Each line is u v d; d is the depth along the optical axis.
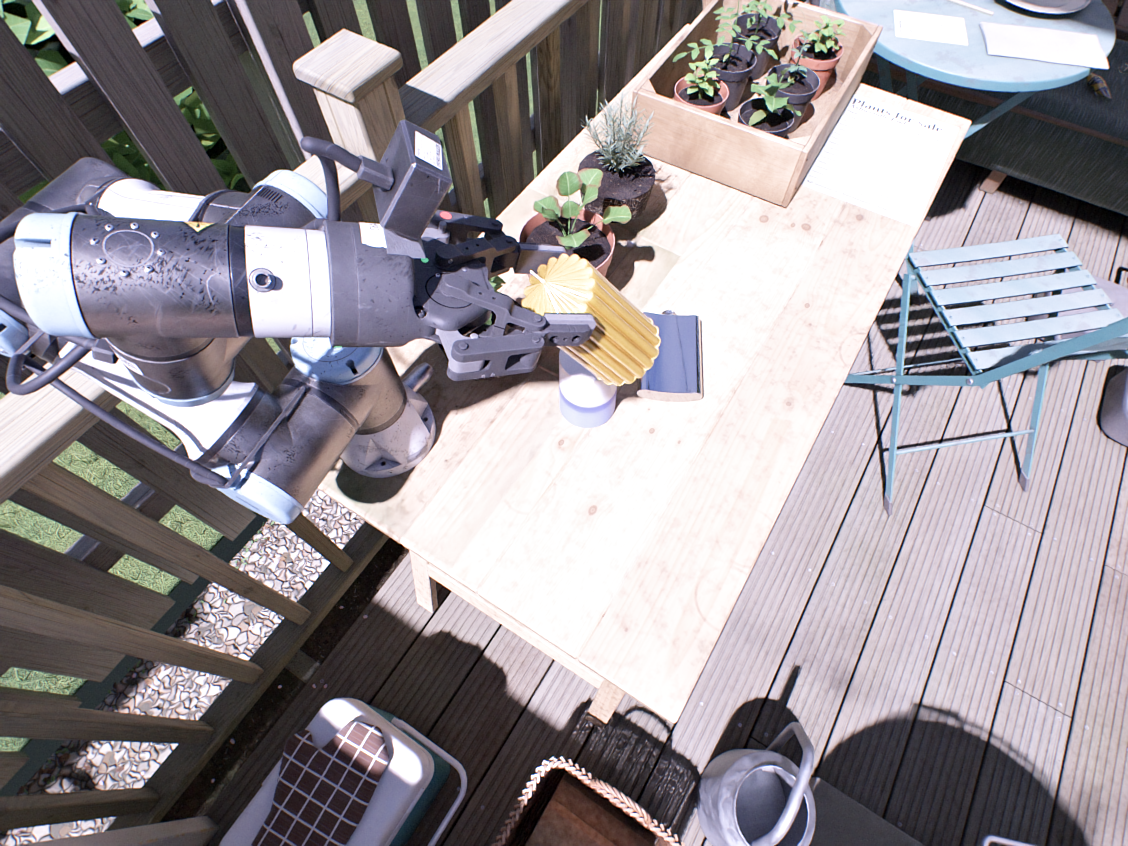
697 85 1.000
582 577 0.708
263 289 0.325
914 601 1.416
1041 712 1.305
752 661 1.349
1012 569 1.456
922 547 1.479
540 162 1.811
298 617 1.227
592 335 0.435
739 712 1.301
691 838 1.189
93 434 0.987
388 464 0.750
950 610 1.412
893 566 1.467
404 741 1.011
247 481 0.551
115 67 0.774
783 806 1.213
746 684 1.325
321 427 0.594
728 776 1.074
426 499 0.753
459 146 0.967
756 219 0.997
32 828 1.181
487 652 1.350
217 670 1.069
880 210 1.008
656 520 0.744
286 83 0.967
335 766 0.958
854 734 1.280
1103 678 1.340
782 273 0.940
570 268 0.421
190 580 1.353
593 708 1.219
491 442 0.792
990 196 2.085
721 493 0.762
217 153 1.605
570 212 0.768
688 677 0.658
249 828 0.937
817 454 1.601
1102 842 1.195
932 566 1.457
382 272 0.344
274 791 0.961
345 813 0.928
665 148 1.033
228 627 1.367
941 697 1.317
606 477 0.770
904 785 1.237
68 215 0.299
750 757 1.087
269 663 1.220
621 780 1.234
